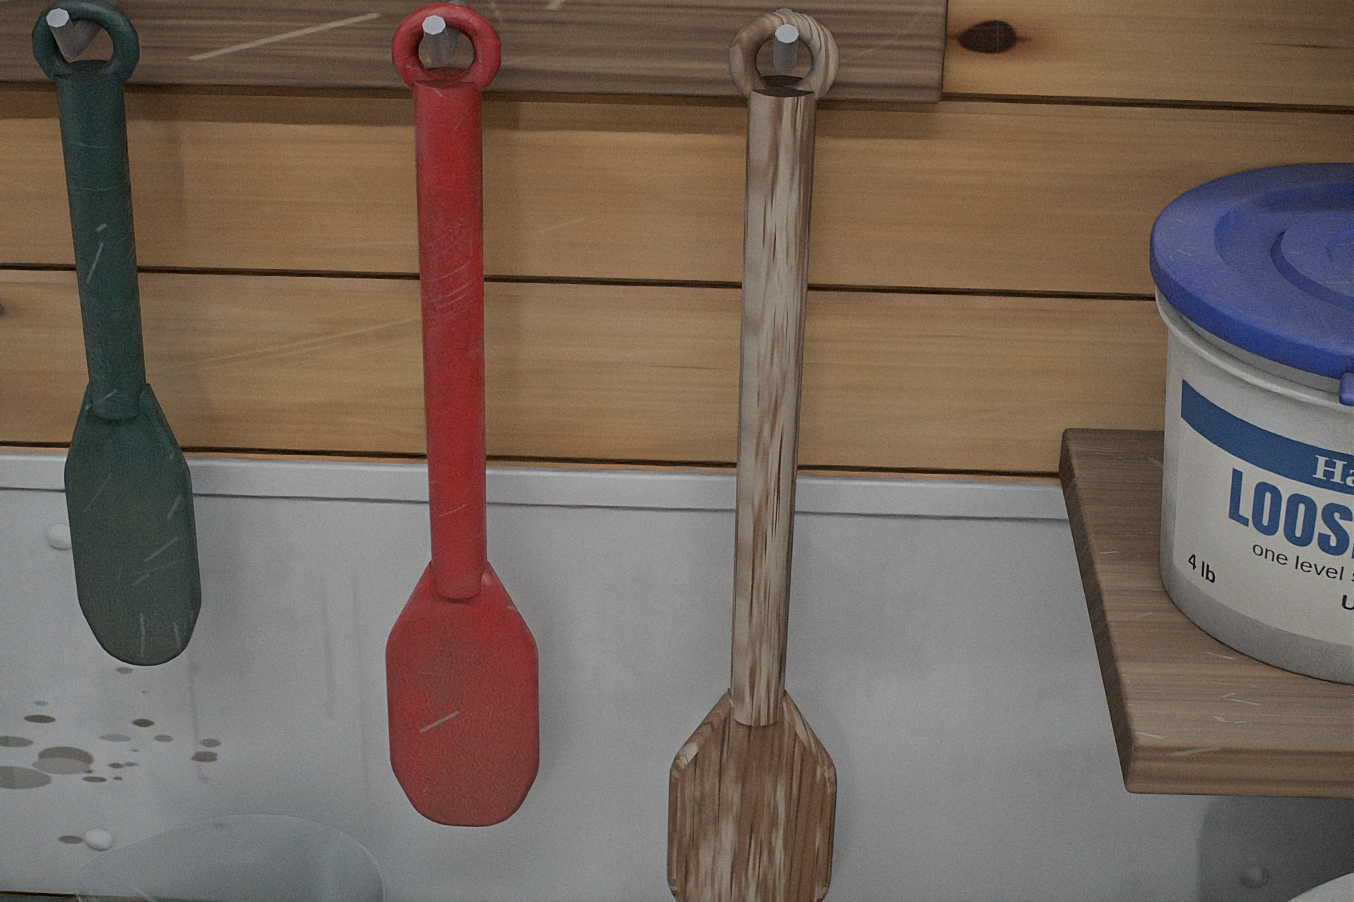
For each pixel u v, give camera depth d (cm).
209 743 114.0
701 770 106.7
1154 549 95.7
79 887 118.7
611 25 94.9
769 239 93.9
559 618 110.1
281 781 115.1
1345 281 84.8
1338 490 83.3
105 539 102.1
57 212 101.8
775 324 95.6
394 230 101.7
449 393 97.6
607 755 113.7
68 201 101.6
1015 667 110.5
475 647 104.0
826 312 102.8
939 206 100.3
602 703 112.3
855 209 100.5
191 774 115.1
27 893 119.5
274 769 114.8
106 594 103.4
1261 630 87.9
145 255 102.6
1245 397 84.1
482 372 98.1
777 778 106.8
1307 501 84.1
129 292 96.5
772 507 99.6
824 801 107.3
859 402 104.8
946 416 104.9
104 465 100.4
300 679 112.3
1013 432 105.2
